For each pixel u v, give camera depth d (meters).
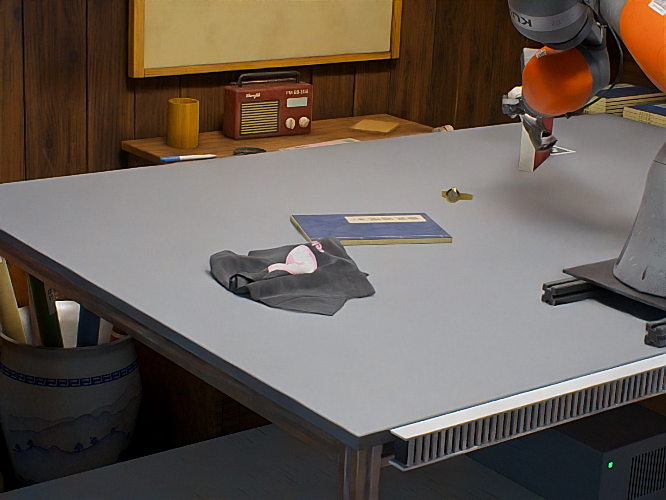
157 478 2.976
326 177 2.927
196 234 2.480
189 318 2.062
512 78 4.281
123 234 2.459
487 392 1.844
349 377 1.871
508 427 1.811
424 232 2.521
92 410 3.173
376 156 3.136
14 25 3.252
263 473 3.023
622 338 2.068
